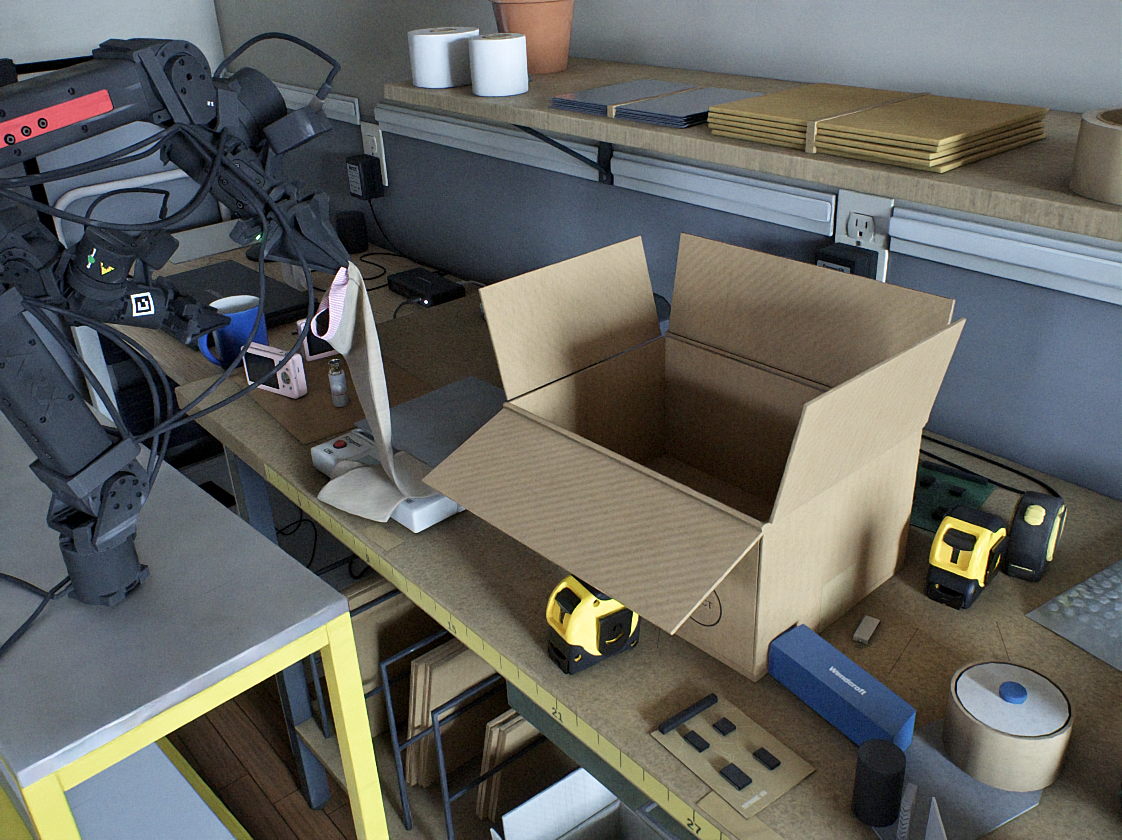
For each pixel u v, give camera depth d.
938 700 0.775
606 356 1.012
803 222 1.197
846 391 0.702
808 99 0.904
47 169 2.165
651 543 0.758
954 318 1.093
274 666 0.891
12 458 1.200
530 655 0.843
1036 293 1.012
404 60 1.755
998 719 0.686
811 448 0.711
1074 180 0.685
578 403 0.999
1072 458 1.041
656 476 0.803
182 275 1.835
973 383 1.101
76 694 0.824
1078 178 0.678
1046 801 0.685
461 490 0.868
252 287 1.757
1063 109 0.935
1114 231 0.645
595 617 0.800
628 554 0.756
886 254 1.128
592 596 0.795
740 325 0.991
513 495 0.843
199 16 2.264
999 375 1.074
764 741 0.743
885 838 0.662
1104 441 1.008
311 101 0.892
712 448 1.062
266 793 1.753
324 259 0.948
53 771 0.769
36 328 2.255
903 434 0.829
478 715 1.472
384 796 1.480
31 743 0.777
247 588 0.944
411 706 1.377
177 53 0.864
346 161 1.927
